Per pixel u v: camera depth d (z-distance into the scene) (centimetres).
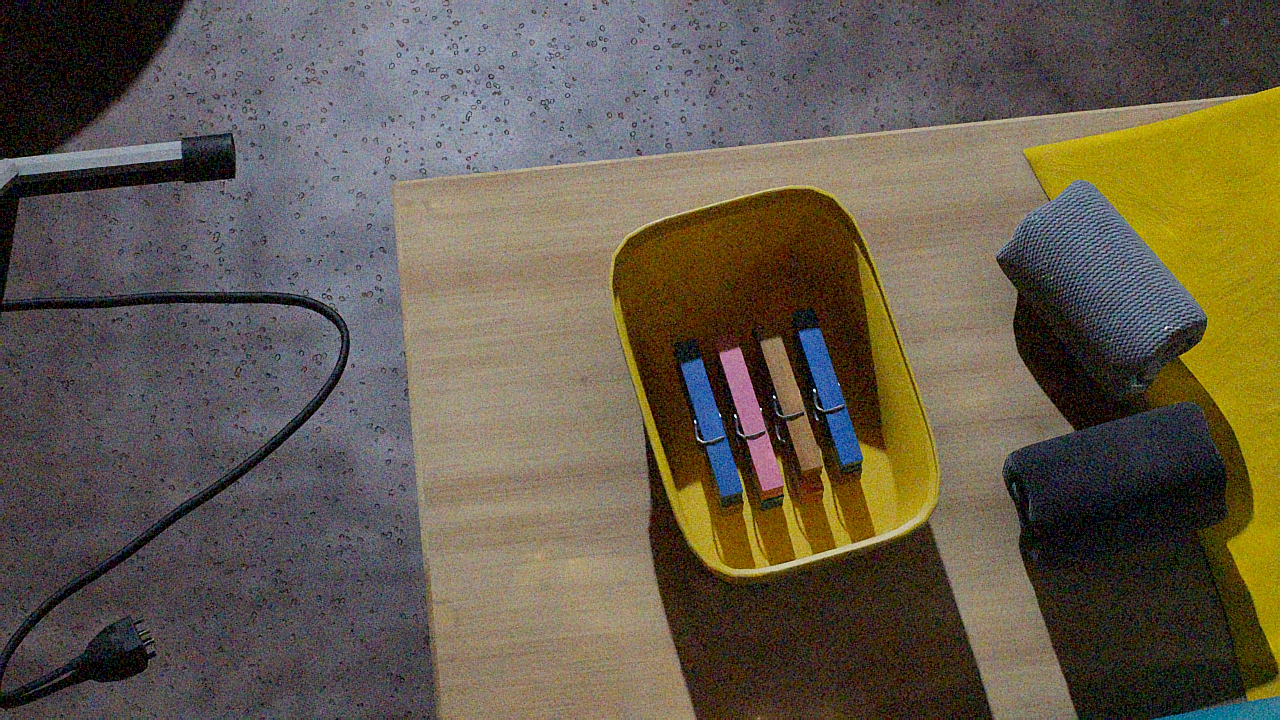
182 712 197.9
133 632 197.8
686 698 114.8
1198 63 215.5
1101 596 116.2
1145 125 123.6
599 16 217.1
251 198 211.8
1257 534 117.0
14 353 207.5
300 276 209.5
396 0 217.6
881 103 214.4
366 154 213.0
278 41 216.4
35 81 215.3
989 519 117.4
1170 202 122.3
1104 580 116.5
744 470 118.1
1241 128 123.5
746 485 117.8
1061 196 116.9
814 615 116.0
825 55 215.8
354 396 206.2
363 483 203.8
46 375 206.9
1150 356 114.3
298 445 204.9
